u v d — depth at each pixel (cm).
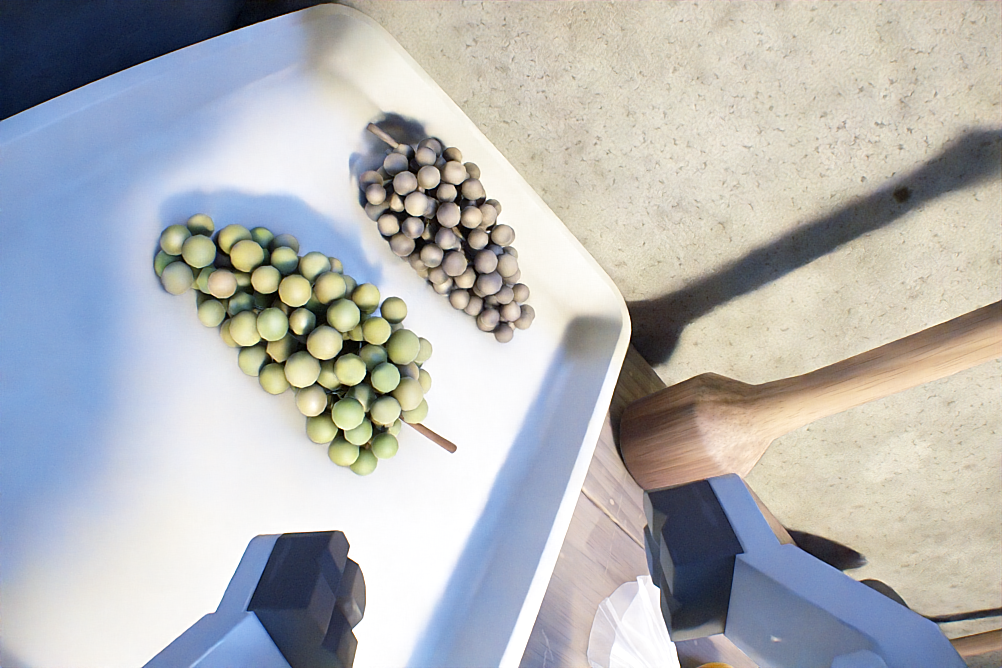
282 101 30.1
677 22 30.7
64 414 17.3
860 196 32.8
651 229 40.7
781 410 32.4
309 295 21.1
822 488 50.8
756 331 42.7
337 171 31.1
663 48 32.1
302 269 21.8
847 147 31.3
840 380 30.0
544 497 29.3
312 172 29.7
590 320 40.9
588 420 32.6
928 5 24.5
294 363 20.1
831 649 5.2
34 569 14.8
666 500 7.4
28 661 13.6
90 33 22.9
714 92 32.6
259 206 26.6
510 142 40.4
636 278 44.0
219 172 25.6
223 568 19.2
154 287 21.4
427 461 27.9
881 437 44.1
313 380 20.6
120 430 18.5
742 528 6.6
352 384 20.8
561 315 40.6
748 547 6.3
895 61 27.0
